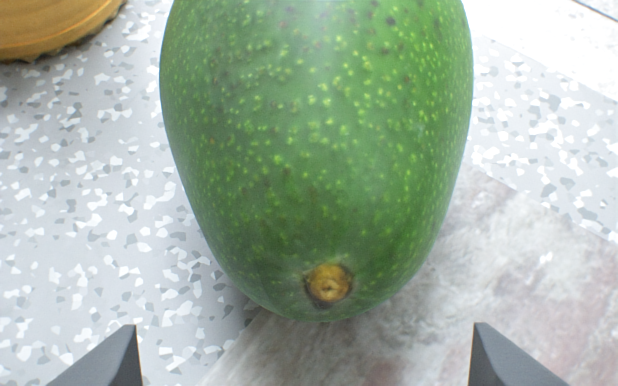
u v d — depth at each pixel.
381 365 0.208
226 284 0.224
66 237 0.232
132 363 0.120
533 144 0.248
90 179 0.243
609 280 0.220
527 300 0.217
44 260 0.228
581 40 1.523
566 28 1.539
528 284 0.219
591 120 0.253
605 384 0.204
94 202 0.238
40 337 0.216
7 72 0.266
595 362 0.207
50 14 0.258
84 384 0.106
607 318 0.214
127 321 0.218
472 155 0.246
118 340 0.118
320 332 0.213
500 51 0.268
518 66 0.265
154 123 0.253
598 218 0.234
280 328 0.214
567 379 0.205
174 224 0.234
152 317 0.219
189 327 0.218
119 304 0.221
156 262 0.228
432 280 0.220
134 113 0.256
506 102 0.257
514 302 0.217
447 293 0.218
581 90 0.259
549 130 0.251
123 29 0.275
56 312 0.220
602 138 0.249
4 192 0.241
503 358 0.112
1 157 0.247
